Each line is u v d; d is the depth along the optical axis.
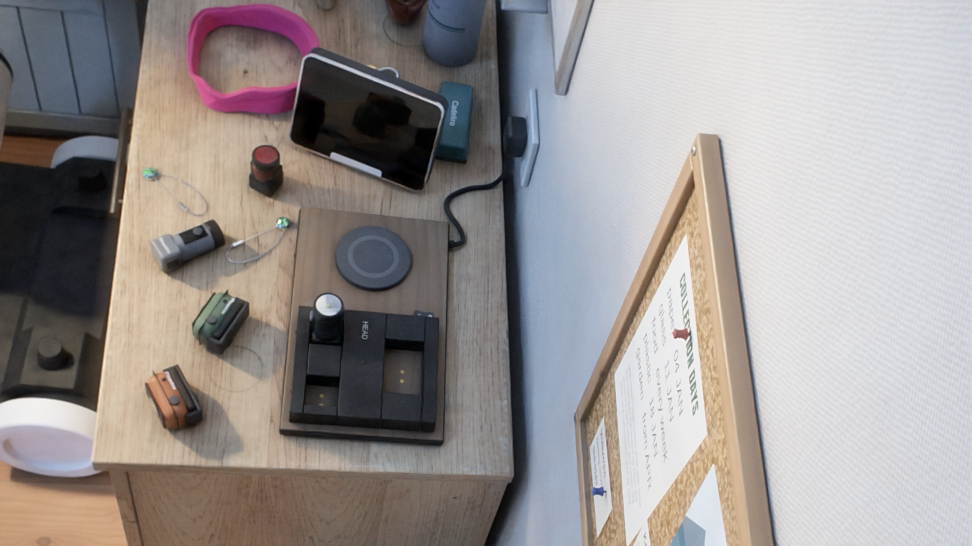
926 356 0.558
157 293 1.483
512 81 1.757
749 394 0.763
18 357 2.106
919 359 0.564
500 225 1.630
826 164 0.676
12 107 2.432
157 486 1.464
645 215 1.033
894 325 0.590
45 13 2.232
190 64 1.606
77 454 2.178
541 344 1.457
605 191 1.177
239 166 1.587
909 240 0.579
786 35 0.742
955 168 0.541
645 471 0.958
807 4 0.712
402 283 1.541
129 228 1.514
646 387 0.965
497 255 1.608
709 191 0.828
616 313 1.115
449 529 1.630
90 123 2.478
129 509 1.517
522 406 1.563
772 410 0.737
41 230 2.240
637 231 1.056
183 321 1.474
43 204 2.277
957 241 0.536
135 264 1.494
